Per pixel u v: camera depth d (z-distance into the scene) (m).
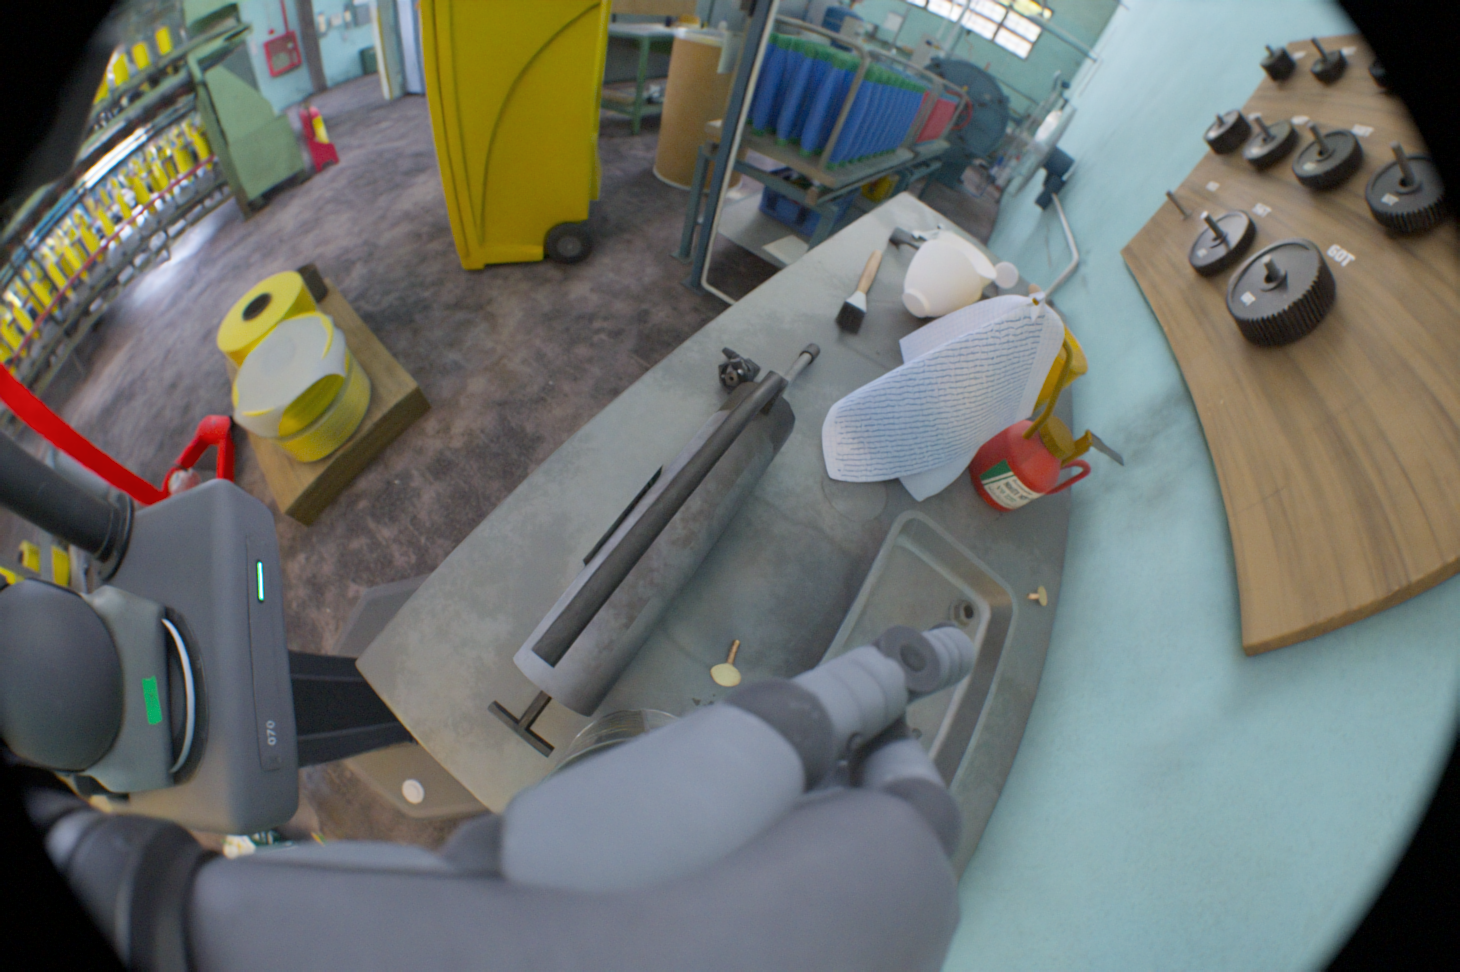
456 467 1.067
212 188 0.922
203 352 0.918
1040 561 0.355
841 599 0.292
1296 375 0.120
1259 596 0.116
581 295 1.472
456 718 0.197
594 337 1.388
